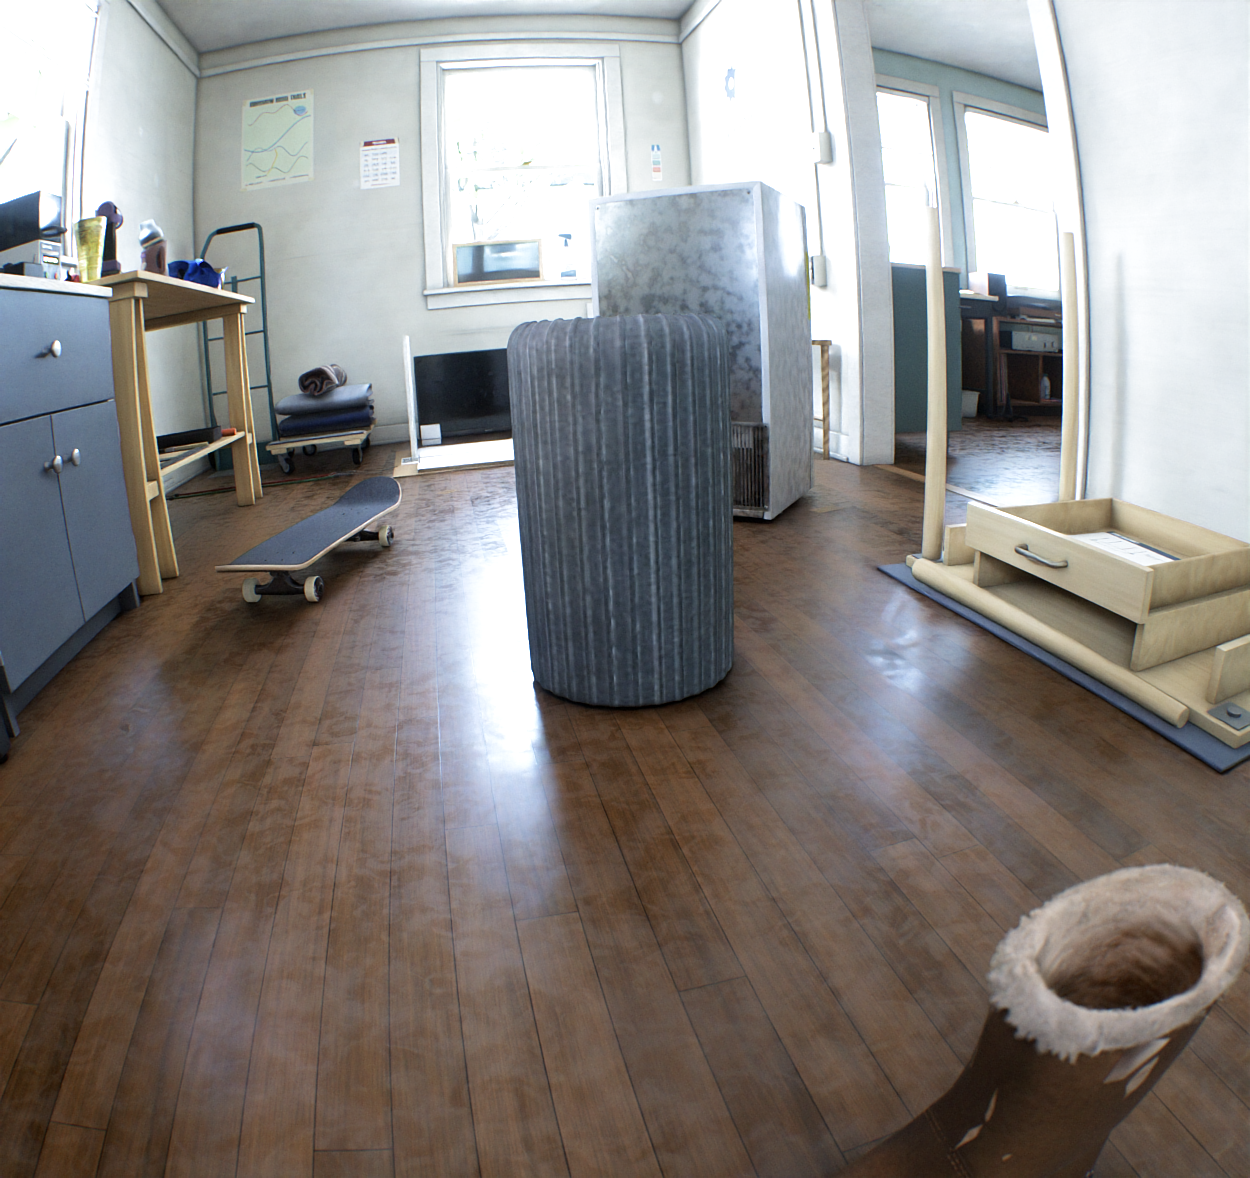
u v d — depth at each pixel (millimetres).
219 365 3830
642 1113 442
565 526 990
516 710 1057
